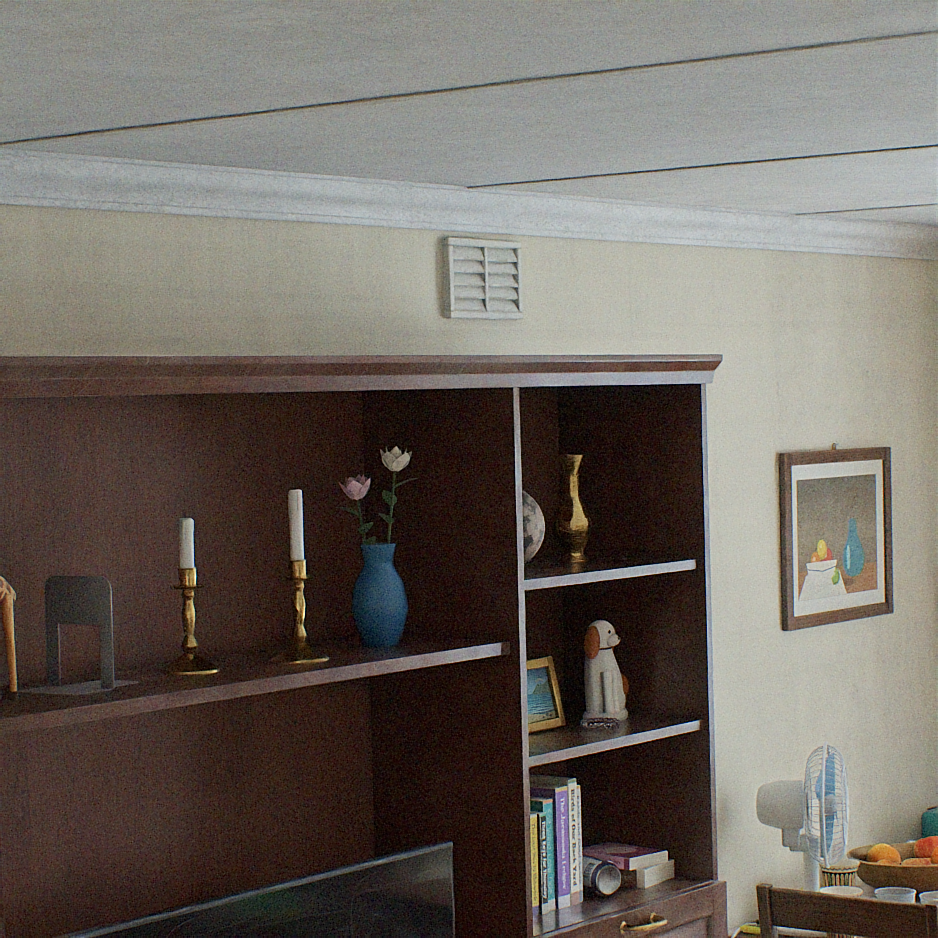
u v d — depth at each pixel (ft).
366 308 15.072
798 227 18.796
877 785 20.008
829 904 16.903
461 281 15.736
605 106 11.410
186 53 9.345
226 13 8.419
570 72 10.184
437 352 15.609
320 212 14.689
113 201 13.375
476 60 9.749
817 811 19.258
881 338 20.112
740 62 10.014
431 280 15.567
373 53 9.478
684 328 17.831
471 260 15.855
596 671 15.662
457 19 8.687
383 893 13.508
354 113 11.424
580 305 16.825
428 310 15.541
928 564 20.717
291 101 10.910
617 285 17.172
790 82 10.705
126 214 13.501
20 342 12.898
